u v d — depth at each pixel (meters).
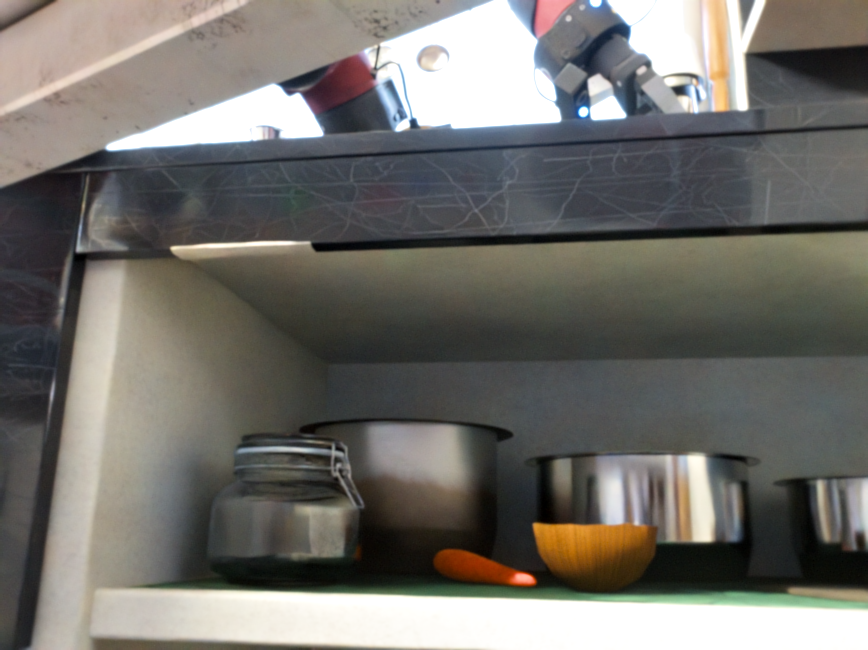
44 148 0.291
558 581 0.788
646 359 1.118
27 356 0.596
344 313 0.915
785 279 0.768
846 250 0.689
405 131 0.595
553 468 0.880
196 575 0.743
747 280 0.773
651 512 0.803
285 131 1.340
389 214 0.581
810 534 0.850
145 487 0.655
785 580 0.900
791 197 0.538
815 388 1.072
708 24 1.280
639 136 0.565
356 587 0.640
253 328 0.898
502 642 0.527
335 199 0.591
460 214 0.572
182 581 0.675
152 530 0.665
